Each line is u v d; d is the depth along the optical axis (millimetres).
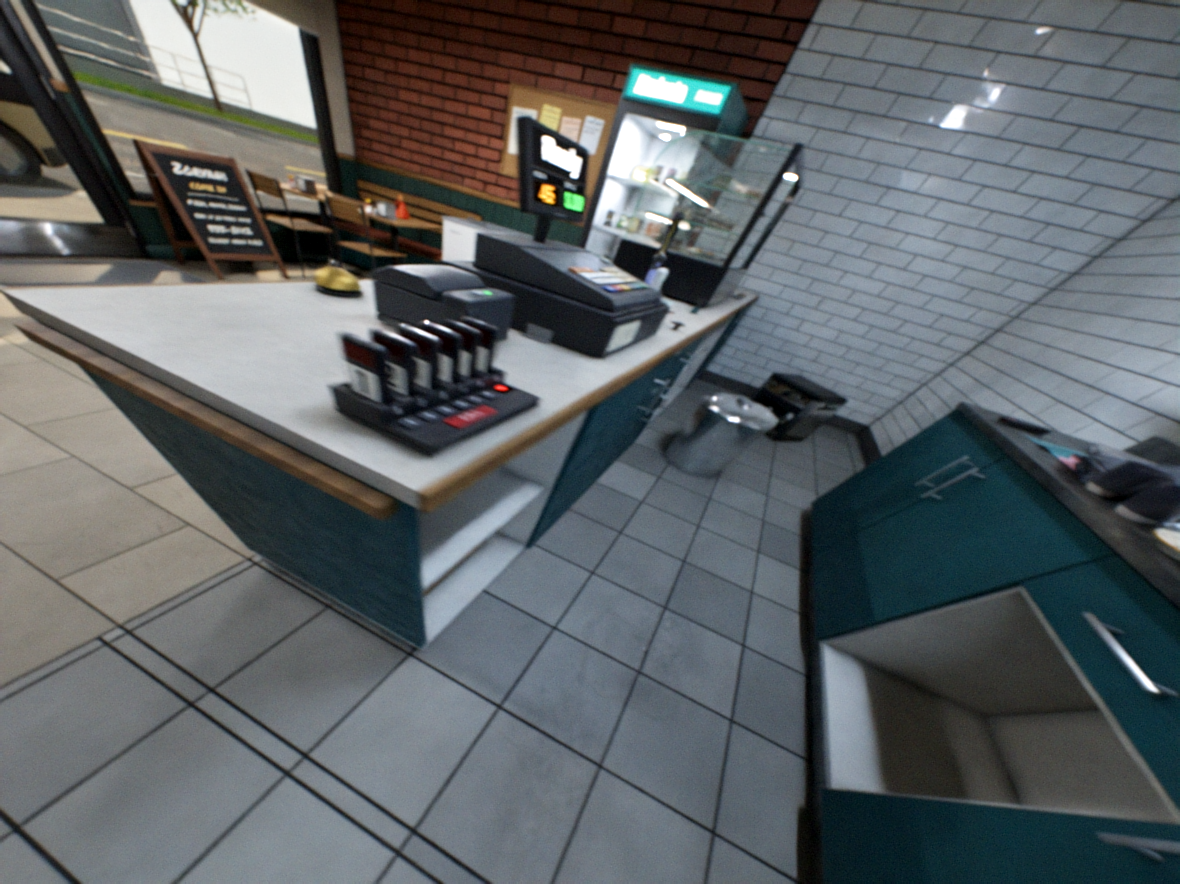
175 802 689
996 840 569
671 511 1750
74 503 1116
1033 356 1986
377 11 2710
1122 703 552
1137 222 1948
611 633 1168
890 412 2988
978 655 960
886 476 1487
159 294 544
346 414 395
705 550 1582
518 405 470
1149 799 771
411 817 742
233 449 485
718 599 1379
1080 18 1662
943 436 1343
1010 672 952
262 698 841
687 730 988
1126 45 1659
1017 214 2095
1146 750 505
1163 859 443
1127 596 626
